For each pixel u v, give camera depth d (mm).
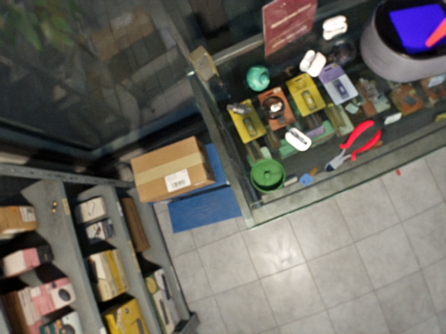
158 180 1046
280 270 1484
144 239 1509
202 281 1559
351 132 615
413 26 560
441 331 1237
